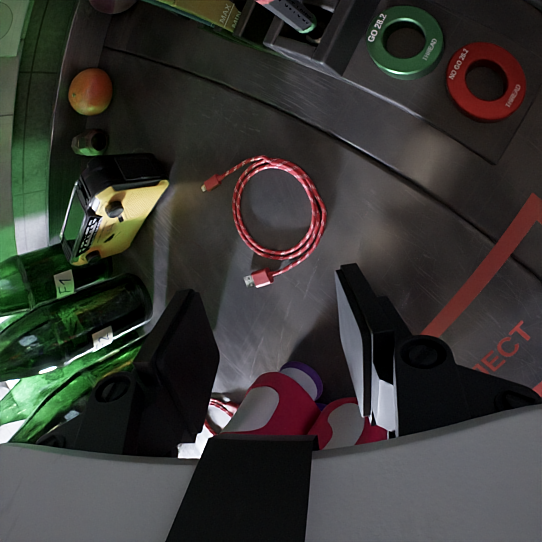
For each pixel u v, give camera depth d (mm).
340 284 85
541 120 134
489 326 195
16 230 405
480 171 169
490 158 154
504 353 192
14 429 631
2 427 581
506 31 123
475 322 200
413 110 170
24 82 276
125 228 338
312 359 295
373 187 213
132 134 337
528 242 164
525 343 181
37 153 364
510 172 158
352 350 79
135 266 416
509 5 113
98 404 55
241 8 179
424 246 207
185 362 78
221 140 271
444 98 157
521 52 117
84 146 342
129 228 345
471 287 195
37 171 383
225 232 303
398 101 173
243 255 300
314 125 222
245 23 172
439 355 55
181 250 348
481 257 186
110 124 357
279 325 303
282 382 259
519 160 152
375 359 62
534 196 153
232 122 258
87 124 391
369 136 202
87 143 340
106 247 348
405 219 208
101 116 365
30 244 446
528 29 114
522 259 169
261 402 241
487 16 126
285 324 299
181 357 76
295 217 256
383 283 233
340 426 202
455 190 183
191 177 305
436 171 186
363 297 73
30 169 370
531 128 140
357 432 184
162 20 259
